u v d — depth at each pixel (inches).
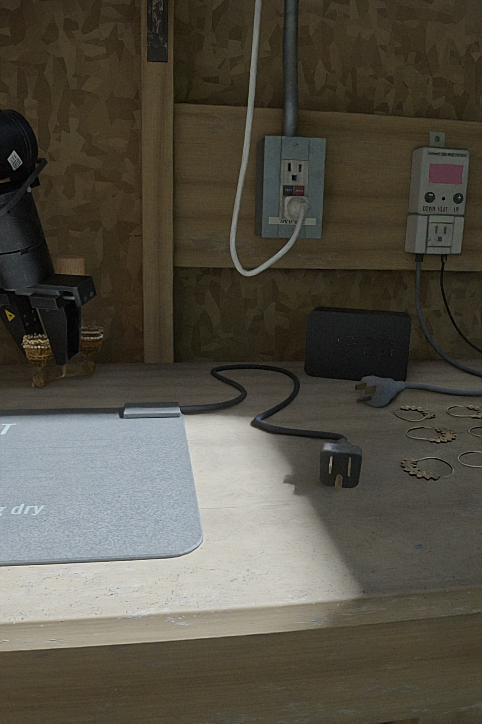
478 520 14.47
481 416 22.24
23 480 15.78
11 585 11.45
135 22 28.75
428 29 30.90
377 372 26.59
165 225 28.03
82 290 21.84
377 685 13.06
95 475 16.23
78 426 19.97
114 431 19.61
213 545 13.15
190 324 32.92
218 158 28.54
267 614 11.20
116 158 30.21
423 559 12.74
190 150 28.25
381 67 31.04
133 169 30.47
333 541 13.42
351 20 30.23
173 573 12.05
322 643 12.53
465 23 31.10
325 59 30.53
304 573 12.16
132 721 12.31
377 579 11.99
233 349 33.65
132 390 24.75
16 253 21.46
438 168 28.87
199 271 32.28
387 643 12.80
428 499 15.56
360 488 16.15
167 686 12.22
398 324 25.84
